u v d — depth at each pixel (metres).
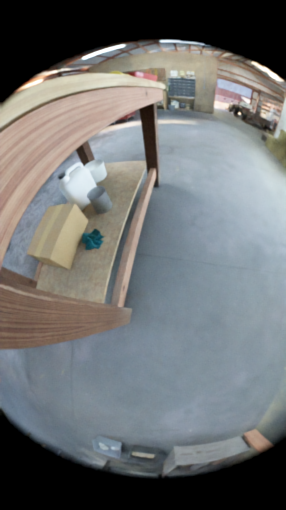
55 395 0.476
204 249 0.858
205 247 0.863
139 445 0.299
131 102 0.184
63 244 0.543
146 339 0.683
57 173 1.402
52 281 0.598
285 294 0.703
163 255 0.856
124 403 0.514
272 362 0.534
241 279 0.774
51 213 0.565
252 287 0.749
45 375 0.545
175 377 0.588
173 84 1.843
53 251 0.483
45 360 0.600
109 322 0.429
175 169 1.180
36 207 1.161
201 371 0.591
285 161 1.279
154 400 0.526
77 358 0.631
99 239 0.657
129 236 0.685
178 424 0.423
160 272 0.818
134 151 1.384
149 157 0.812
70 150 0.113
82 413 0.436
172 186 1.080
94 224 0.706
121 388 0.563
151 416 0.467
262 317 0.672
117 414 0.468
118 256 0.868
